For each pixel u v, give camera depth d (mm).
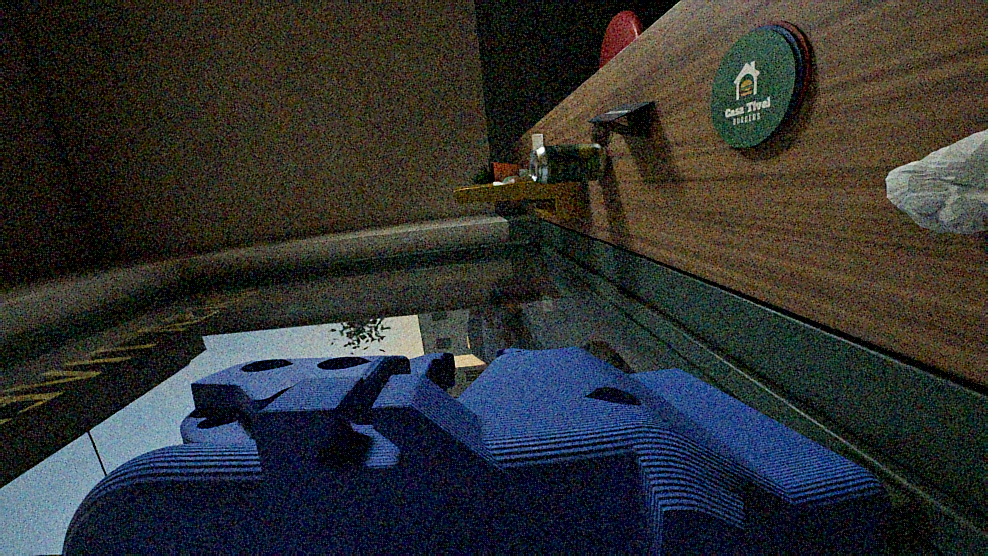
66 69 1304
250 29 1346
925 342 170
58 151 1372
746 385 307
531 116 1554
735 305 328
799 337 257
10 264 1169
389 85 1465
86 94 1339
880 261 191
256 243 1440
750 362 314
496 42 1456
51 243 1322
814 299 239
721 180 325
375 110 1488
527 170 866
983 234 142
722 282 343
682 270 417
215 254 1180
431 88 1485
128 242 1522
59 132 1365
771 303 282
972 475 152
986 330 144
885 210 184
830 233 221
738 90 274
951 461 161
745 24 261
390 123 1509
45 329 666
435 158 1567
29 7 1226
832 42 198
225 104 1415
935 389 167
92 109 1357
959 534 150
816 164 224
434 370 99
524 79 1508
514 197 719
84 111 1355
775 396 274
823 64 206
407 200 1605
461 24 1423
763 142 267
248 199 1532
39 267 1268
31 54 1272
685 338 405
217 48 1352
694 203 373
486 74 1489
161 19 1297
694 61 331
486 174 1371
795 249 252
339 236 1300
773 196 266
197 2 1296
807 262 242
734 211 313
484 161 1590
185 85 1376
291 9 1342
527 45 1470
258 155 1486
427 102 1499
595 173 586
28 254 1233
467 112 1526
